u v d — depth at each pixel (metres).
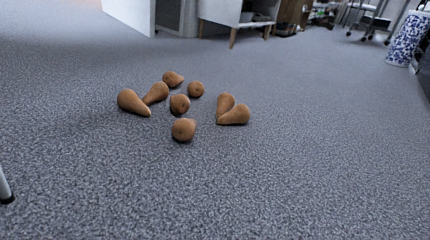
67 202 0.462
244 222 0.488
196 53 1.481
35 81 0.847
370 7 4.307
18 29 1.313
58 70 0.954
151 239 0.426
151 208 0.481
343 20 5.165
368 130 0.949
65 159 0.555
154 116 0.778
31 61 0.985
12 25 1.357
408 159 0.809
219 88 1.066
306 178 0.638
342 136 0.871
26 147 0.568
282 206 0.541
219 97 0.865
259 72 1.361
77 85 0.873
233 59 1.502
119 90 0.893
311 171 0.667
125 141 0.646
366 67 1.939
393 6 4.650
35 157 0.546
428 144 0.930
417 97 1.450
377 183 0.669
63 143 0.600
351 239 0.496
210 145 0.693
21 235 0.396
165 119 0.774
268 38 2.337
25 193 0.463
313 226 0.508
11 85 0.797
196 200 0.516
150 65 1.171
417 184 0.696
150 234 0.434
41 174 0.508
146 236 0.429
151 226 0.447
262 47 1.942
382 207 0.591
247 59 1.556
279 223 0.500
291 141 0.785
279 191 0.580
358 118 1.034
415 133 0.998
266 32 2.185
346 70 1.741
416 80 1.834
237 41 1.982
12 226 0.406
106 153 0.595
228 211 0.505
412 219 0.573
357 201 0.595
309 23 3.258
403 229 0.542
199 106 0.889
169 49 1.460
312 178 0.642
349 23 5.125
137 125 0.719
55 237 0.402
